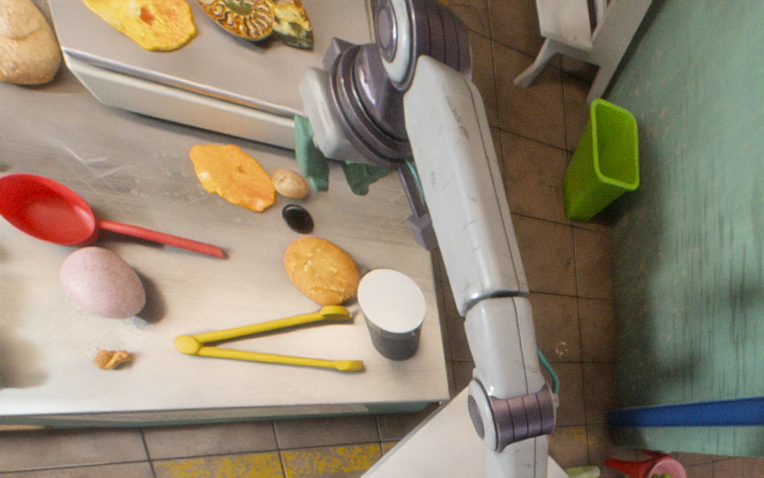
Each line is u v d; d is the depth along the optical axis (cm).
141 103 39.8
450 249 25.1
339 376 54.5
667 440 142.8
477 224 22.9
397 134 27.5
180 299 45.4
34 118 38.5
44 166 39.2
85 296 38.4
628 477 187.2
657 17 122.4
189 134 44.1
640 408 145.9
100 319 42.4
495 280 23.7
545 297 153.5
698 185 117.7
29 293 39.8
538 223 148.0
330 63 27.8
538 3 115.3
